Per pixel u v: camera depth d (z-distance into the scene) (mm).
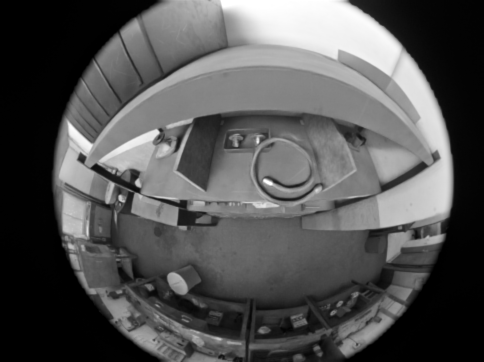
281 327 601
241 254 1369
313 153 386
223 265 1308
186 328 285
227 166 382
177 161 212
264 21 100
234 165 382
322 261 1224
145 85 51
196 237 1469
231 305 885
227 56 58
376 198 350
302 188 323
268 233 1465
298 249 1344
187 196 349
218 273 1256
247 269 1279
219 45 120
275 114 482
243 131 415
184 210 826
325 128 282
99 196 764
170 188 364
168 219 714
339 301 663
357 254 1146
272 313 760
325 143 296
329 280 1067
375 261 966
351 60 90
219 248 1407
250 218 1557
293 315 707
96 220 873
